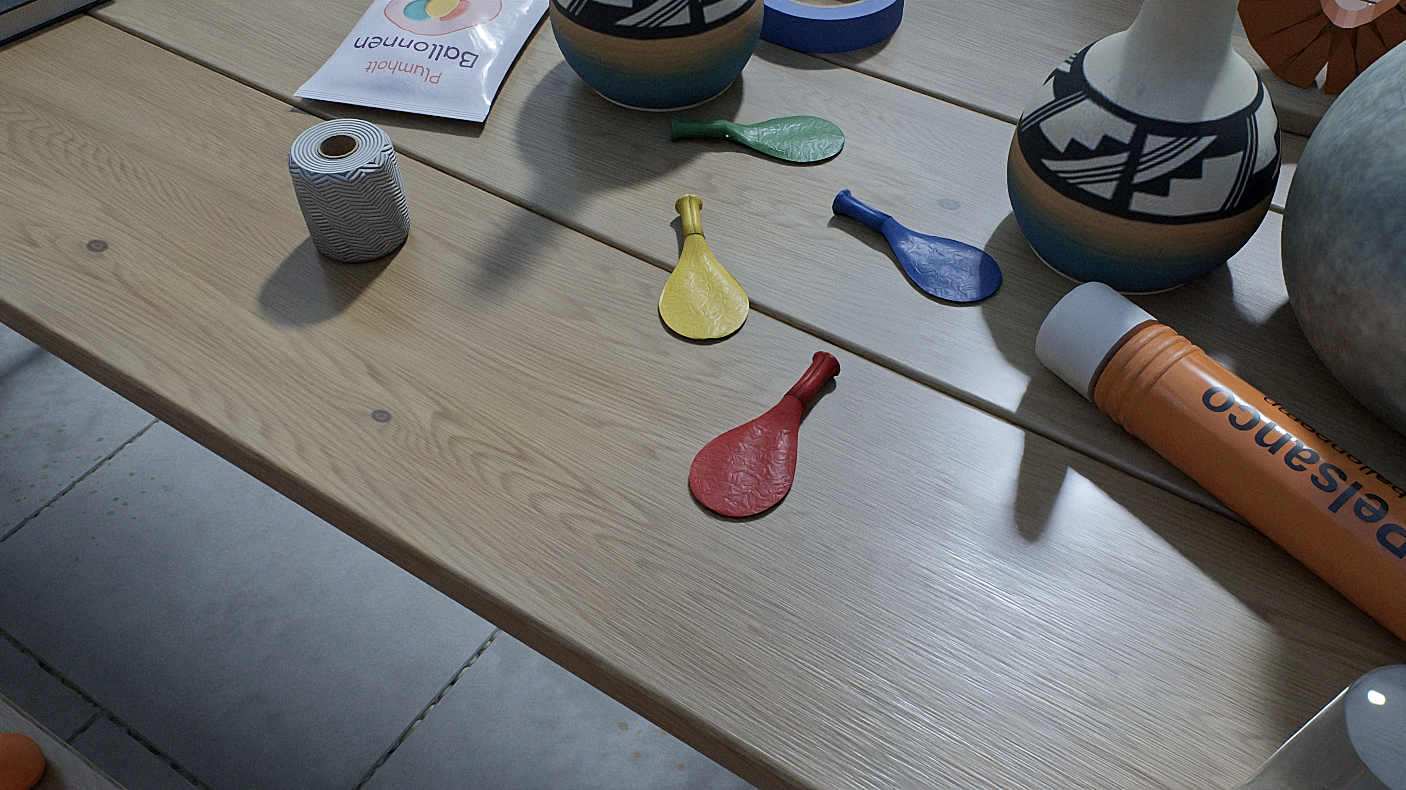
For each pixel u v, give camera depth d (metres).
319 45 0.843
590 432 0.598
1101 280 0.647
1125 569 0.540
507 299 0.665
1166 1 0.576
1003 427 0.597
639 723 1.332
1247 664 0.507
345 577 1.467
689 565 0.544
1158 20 0.584
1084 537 0.552
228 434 0.601
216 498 1.552
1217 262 0.632
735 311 0.651
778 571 0.541
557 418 0.605
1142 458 0.583
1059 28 0.846
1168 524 0.556
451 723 1.335
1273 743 0.483
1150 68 0.594
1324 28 0.731
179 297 0.669
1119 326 0.575
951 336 0.641
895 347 0.636
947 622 0.522
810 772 0.477
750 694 0.500
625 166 0.745
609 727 1.330
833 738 0.487
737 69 0.773
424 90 0.782
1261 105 0.604
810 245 0.693
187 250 0.696
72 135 0.773
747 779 0.499
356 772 1.298
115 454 1.609
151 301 0.667
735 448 0.584
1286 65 0.755
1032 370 0.623
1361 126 0.541
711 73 0.754
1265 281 0.667
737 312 0.650
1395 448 0.585
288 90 0.805
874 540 0.552
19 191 0.735
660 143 0.761
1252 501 0.531
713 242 0.695
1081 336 0.581
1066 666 0.507
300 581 1.464
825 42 0.823
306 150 0.657
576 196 0.726
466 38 0.804
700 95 0.772
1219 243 0.617
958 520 0.559
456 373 0.627
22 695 1.366
